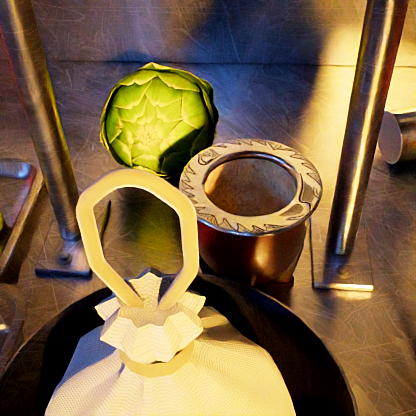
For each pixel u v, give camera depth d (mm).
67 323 345
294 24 619
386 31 317
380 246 459
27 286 444
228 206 424
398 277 437
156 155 462
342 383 304
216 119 508
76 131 581
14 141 573
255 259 364
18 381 322
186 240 193
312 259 444
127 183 177
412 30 611
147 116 447
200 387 243
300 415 341
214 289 359
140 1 617
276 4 605
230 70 649
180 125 453
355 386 376
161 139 452
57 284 444
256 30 628
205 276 355
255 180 410
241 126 576
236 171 403
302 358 336
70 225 453
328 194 503
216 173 394
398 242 461
